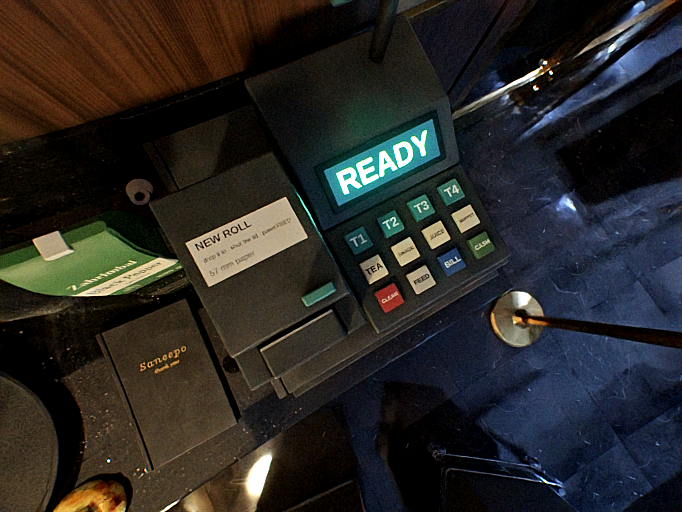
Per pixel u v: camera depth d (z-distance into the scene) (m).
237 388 0.482
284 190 0.303
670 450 1.542
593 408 1.519
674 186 1.727
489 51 0.872
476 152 1.602
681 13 1.724
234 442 0.473
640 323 1.607
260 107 0.356
